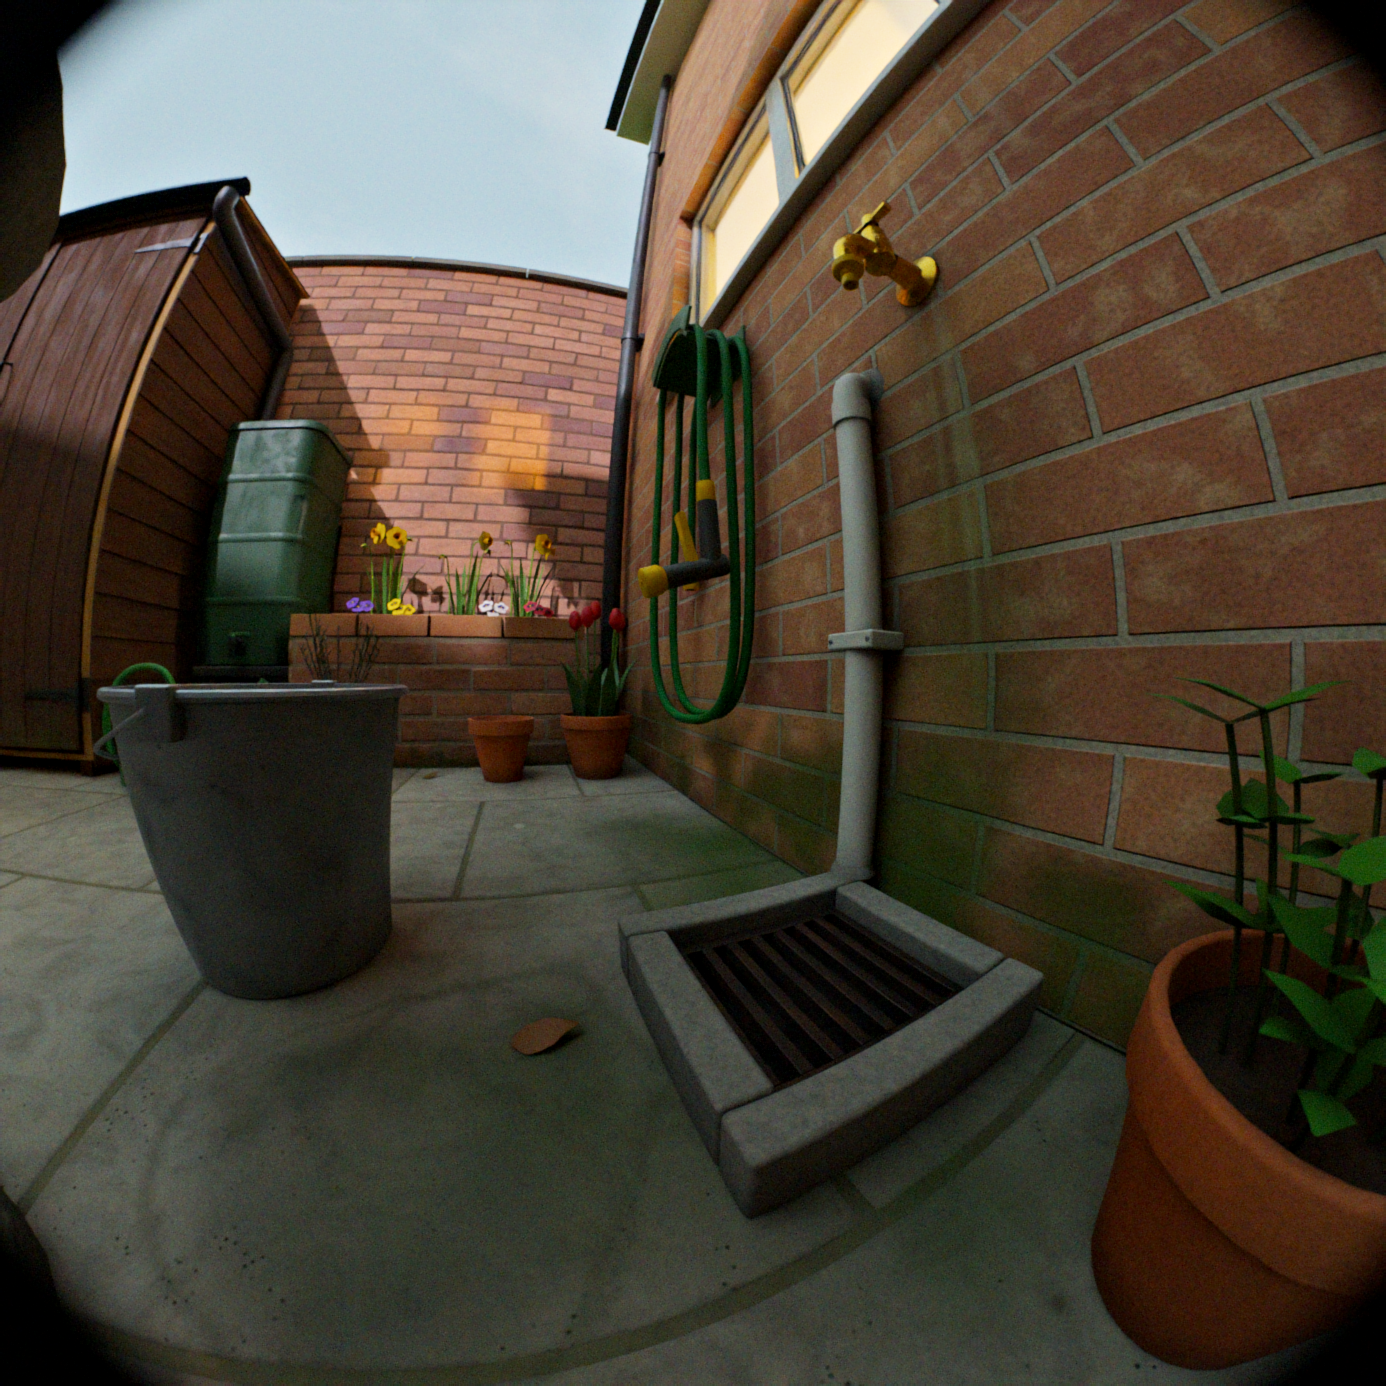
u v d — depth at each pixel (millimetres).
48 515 387
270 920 214
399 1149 137
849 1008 260
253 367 945
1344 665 98
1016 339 264
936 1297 75
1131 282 165
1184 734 186
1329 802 102
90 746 501
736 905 376
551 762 1274
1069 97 127
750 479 653
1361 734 89
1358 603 89
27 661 381
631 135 1936
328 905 256
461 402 1470
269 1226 64
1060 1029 222
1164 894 185
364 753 298
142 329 446
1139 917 197
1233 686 158
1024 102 162
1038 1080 185
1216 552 162
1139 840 207
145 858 320
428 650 1118
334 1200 93
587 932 411
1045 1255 77
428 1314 59
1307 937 51
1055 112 145
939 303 326
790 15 410
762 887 529
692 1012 231
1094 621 244
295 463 935
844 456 426
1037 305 237
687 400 1009
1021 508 291
